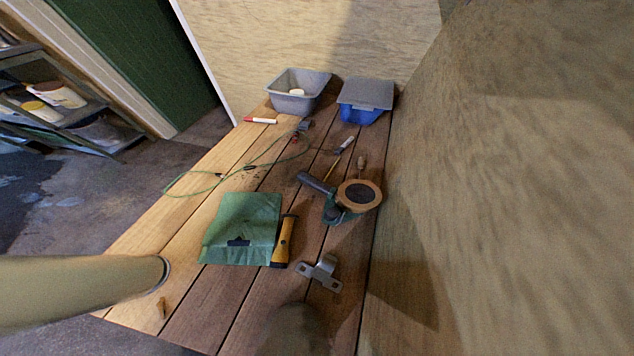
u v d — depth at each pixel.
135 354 0.806
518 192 0.140
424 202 0.261
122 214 1.203
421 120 0.392
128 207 1.235
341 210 0.430
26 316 0.163
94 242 1.087
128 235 0.376
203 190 0.451
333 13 0.533
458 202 0.197
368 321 0.288
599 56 0.122
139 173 1.414
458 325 0.146
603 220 0.094
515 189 0.143
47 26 0.855
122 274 0.248
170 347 0.824
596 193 0.100
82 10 0.912
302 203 0.440
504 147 0.167
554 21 0.166
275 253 0.338
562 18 0.159
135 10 1.106
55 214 1.183
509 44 0.213
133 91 1.269
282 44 0.648
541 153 0.135
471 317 0.139
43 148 1.531
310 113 0.646
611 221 0.091
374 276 0.328
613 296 0.082
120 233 1.126
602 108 0.111
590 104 0.117
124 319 0.294
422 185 0.284
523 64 0.182
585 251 0.096
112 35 1.045
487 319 0.128
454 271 0.169
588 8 0.141
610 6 0.127
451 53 0.371
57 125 1.062
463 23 0.369
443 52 0.419
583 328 0.087
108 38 1.034
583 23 0.140
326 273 0.341
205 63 0.800
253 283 0.333
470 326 0.137
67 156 1.488
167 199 0.431
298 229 0.399
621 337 0.077
